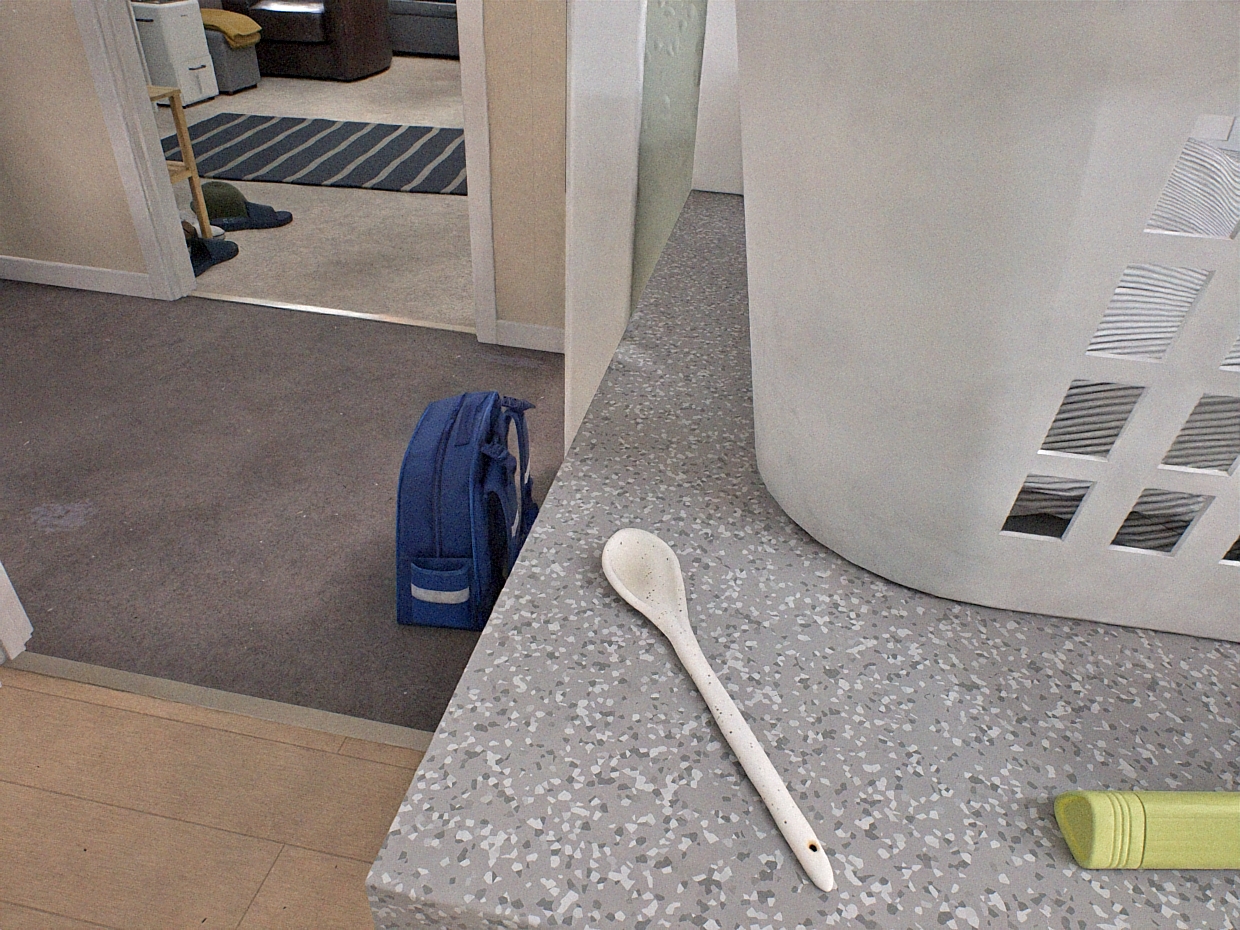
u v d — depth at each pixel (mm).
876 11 195
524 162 2154
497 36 2002
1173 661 288
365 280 2786
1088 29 178
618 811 232
